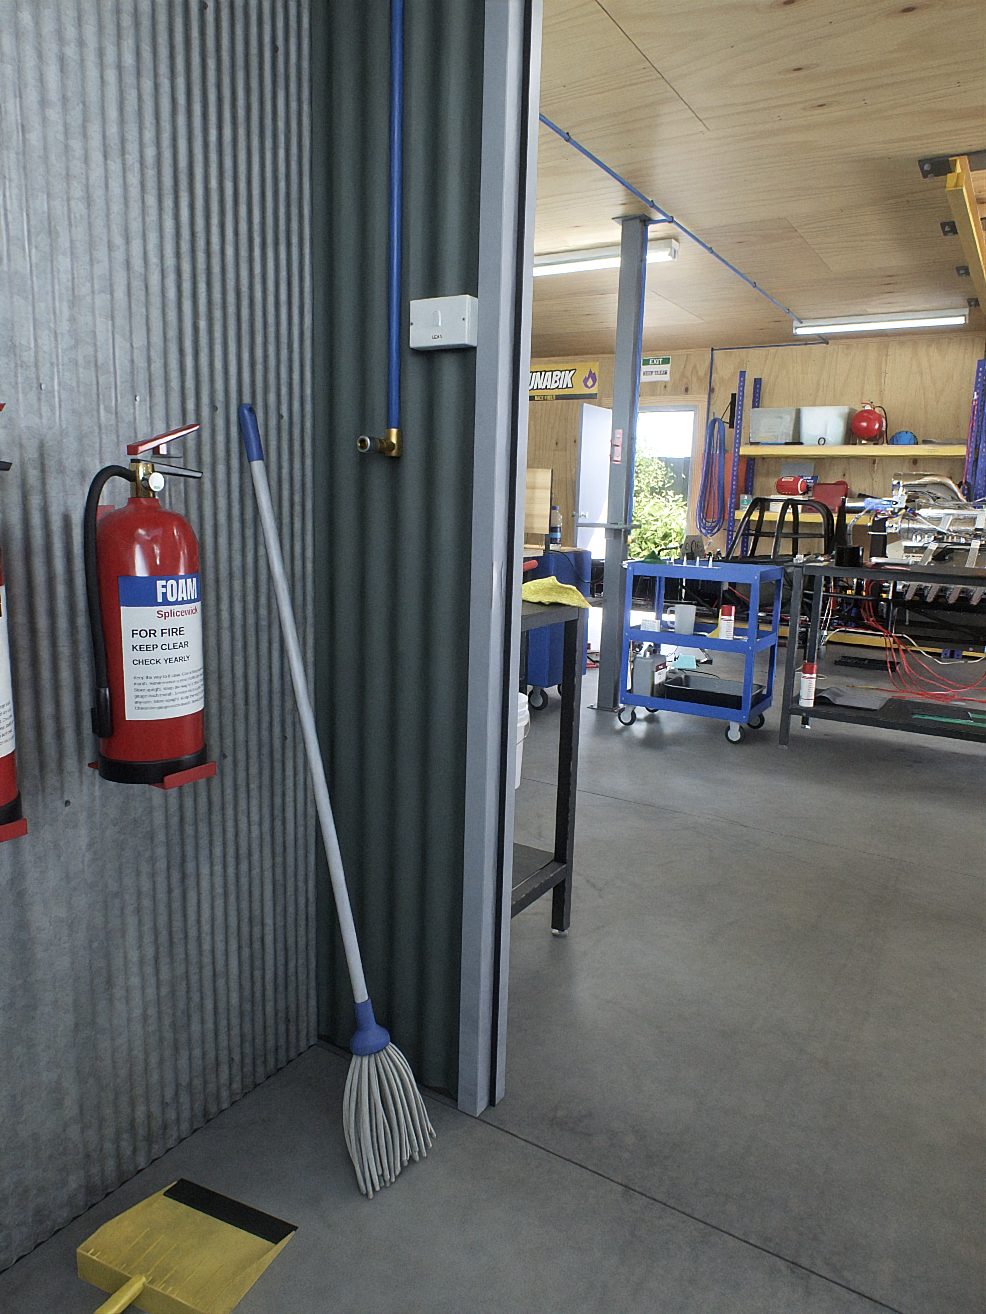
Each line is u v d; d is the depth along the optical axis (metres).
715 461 7.897
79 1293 1.295
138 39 1.271
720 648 4.284
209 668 1.518
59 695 1.287
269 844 1.688
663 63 2.927
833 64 2.899
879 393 7.586
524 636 4.663
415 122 1.467
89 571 1.176
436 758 1.622
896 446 7.083
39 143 1.164
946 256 5.058
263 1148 1.591
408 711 1.646
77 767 1.319
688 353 8.379
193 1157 1.564
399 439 1.538
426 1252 1.383
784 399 7.998
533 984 2.153
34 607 1.239
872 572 3.969
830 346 7.738
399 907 1.718
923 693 5.644
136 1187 1.494
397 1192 1.500
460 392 1.503
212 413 1.456
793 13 2.605
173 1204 1.455
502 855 1.623
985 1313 1.307
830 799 3.576
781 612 6.254
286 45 1.497
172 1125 1.564
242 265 1.476
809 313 6.668
